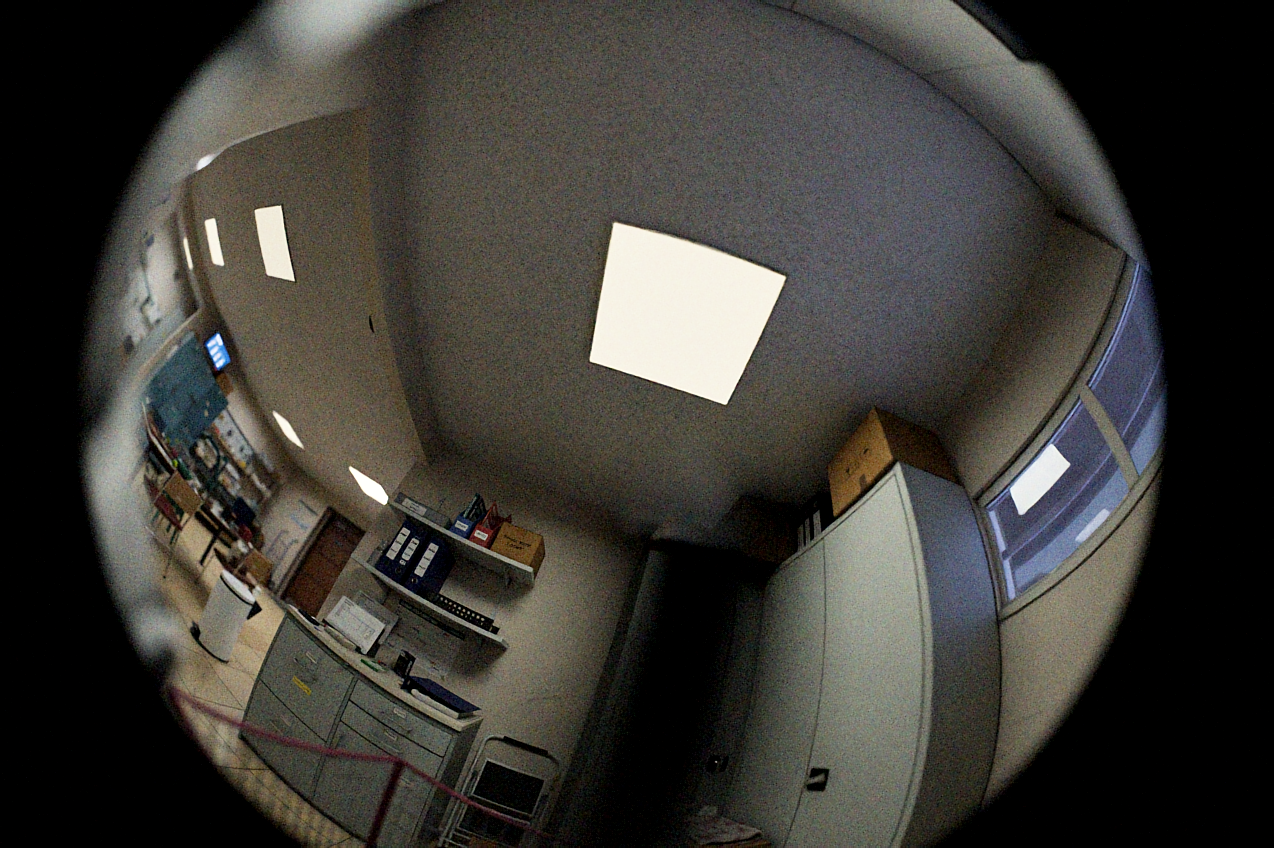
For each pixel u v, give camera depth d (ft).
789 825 1.163
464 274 4.351
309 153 3.215
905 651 1.674
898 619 1.964
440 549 4.841
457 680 4.073
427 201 3.697
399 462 8.907
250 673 2.570
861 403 3.984
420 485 6.554
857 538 3.114
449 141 3.095
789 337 3.782
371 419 7.838
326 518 15.040
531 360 5.055
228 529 4.985
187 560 3.536
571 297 4.222
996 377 2.594
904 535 2.389
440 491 6.583
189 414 6.696
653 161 2.938
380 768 1.713
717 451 5.263
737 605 0.168
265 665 1.922
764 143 2.516
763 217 3.019
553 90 2.570
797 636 3.331
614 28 1.982
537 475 7.005
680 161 2.874
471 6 1.766
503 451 6.791
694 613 0.169
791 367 4.016
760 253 3.275
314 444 11.487
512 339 4.890
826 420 4.328
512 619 5.125
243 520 6.215
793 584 4.028
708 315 3.870
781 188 2.764
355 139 2.545
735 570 0.185
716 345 4.089
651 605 0.176
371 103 2.229
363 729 2.050
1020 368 2.155
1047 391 1.668
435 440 6.922
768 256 3.268
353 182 2.964
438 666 4.149
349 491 13.728
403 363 5.159
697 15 1.723
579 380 5.065
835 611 2.901
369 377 6.621
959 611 1.621
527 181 3.342
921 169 2.009
